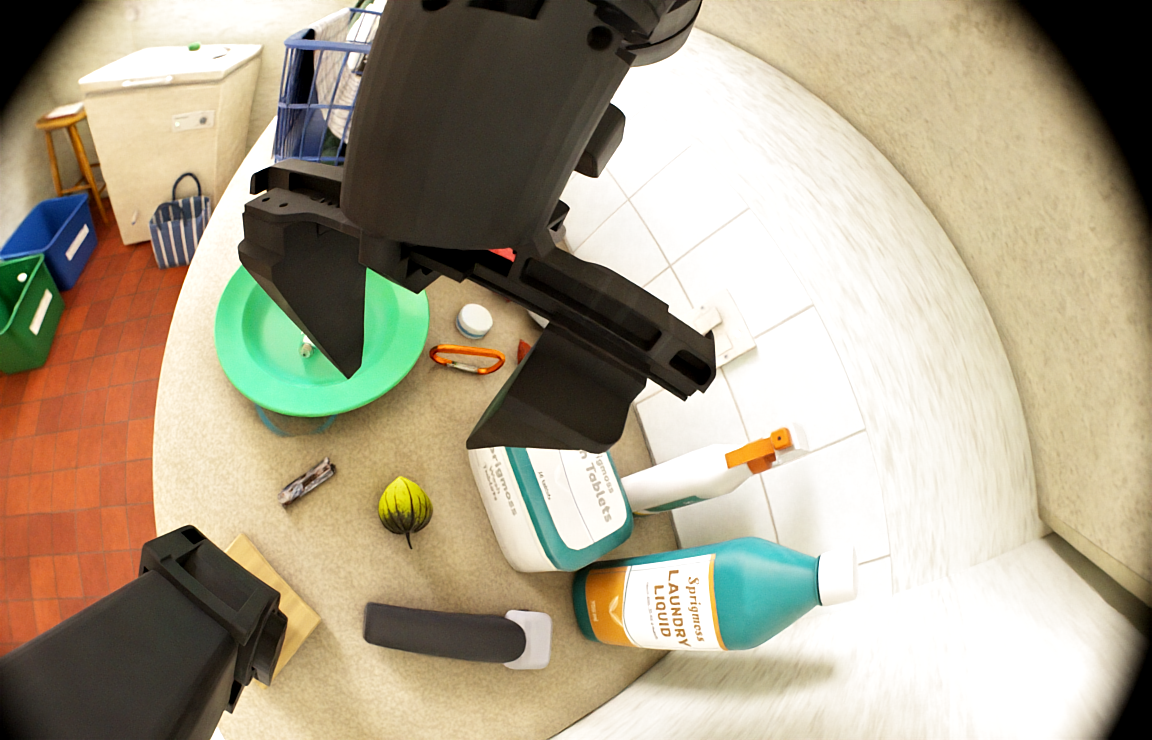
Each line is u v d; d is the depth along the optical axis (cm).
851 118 16.4
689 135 37.4
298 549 22.1
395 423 31.3
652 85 38.6
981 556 13.0
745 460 27.9
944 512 18.5
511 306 45.6
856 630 22.4
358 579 24.3
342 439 27.7
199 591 7.1
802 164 26.2
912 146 9.9
